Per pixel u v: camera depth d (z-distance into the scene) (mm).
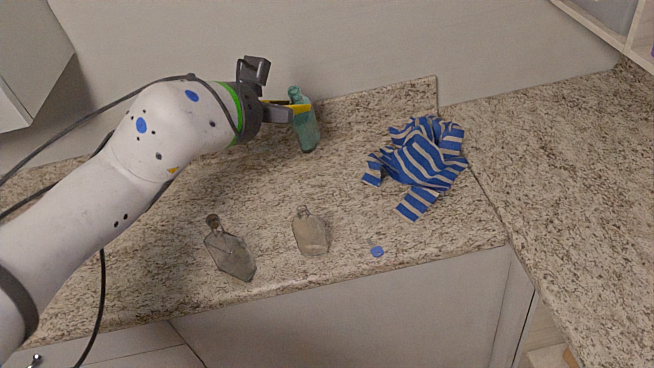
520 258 822
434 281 979
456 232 869
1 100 696
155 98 534
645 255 762
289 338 1060
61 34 899
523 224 854
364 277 931
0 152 1090
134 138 558
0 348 396
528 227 847
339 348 1129
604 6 815
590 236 809
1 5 726
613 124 1007
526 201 893
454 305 1062
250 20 957
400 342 1153
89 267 973
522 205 888
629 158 926
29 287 431
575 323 700
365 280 939
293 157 1123
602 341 673
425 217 909
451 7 999
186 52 985
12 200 1165
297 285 858
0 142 1071
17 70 733
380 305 1015
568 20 1060
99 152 615
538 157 974
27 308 422
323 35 1003
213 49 989
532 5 1021
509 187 927
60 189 532
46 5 865
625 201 850
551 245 810
